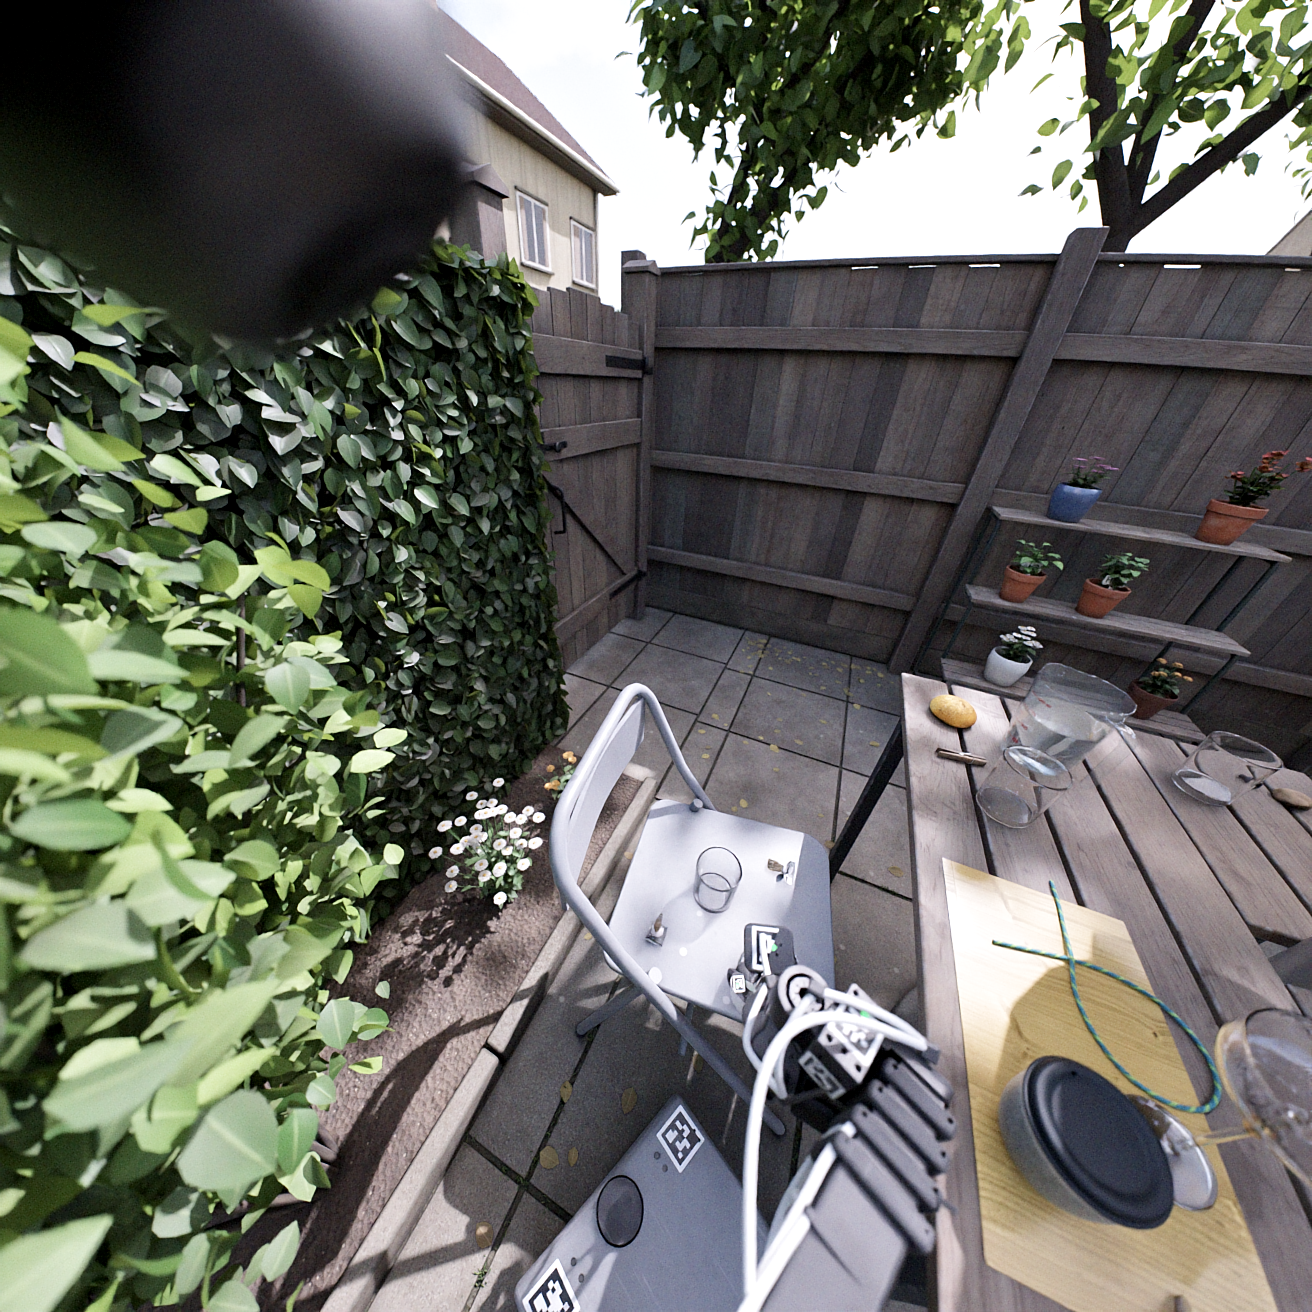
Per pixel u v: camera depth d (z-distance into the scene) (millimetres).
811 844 852
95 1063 189
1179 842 558
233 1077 212
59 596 407
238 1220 554
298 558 698
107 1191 261
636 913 729
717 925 717
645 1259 588
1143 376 1368
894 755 926
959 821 581
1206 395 1326
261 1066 357
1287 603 1483
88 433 344
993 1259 273
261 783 384
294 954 265
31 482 301
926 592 1923
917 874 516
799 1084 329
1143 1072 357
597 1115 823
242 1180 193
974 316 1475
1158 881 511
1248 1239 274
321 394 658
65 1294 285
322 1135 688
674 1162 672
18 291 385
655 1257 590
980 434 1634
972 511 1697
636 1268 581
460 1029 914
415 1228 691
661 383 2034
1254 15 2391
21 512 197
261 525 630
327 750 811
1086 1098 290
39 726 212
